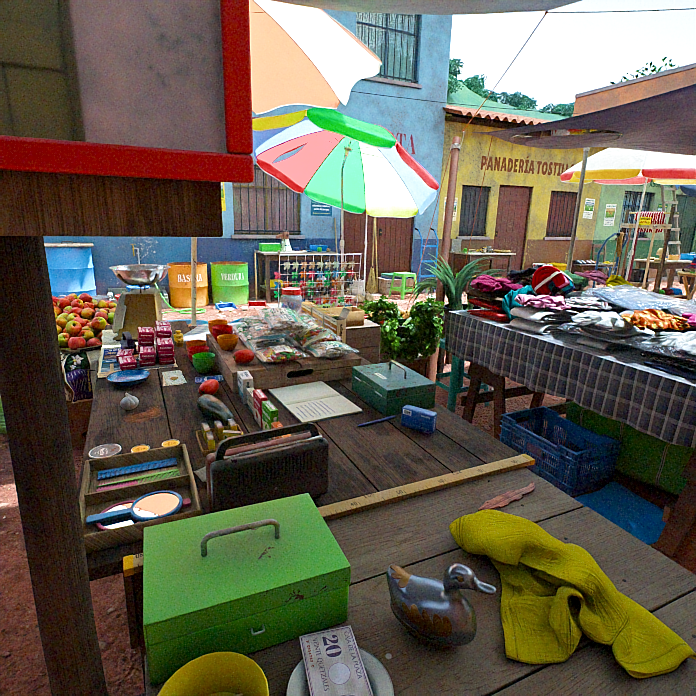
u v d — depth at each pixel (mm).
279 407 1480
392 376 1534
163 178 358
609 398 1935
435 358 3139
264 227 7380
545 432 2957
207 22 344
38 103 315
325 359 1738
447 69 8005
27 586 1647
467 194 8882
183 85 348
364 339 2656
